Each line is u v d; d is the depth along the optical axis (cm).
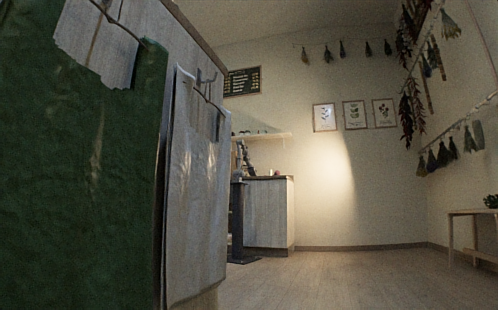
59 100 22.1
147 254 33.0
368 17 323.3
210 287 50.8
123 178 31.2
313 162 325.7
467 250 139.4
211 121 63.2
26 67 18.3
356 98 322.2
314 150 328.4
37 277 17.9
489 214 135.1
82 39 27.6
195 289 44.3
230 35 389.7
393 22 321.8
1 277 15.2
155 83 37.3
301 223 314.7
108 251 27.4
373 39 328.6
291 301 127.6
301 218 316.1
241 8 328.9
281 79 365.6
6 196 16.6
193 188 47.4
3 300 15.0
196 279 44.8
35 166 19.5
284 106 355.4
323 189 314.2
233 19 352.0
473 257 143.6
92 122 25.9
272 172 341.8
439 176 227.9
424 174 241.3
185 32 52.7
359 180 300.8
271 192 283.5
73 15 25.9
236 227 255.9
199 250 46.8
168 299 36.0
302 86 352.2
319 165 322.2
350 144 313.6
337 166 313.9
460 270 139.8
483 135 128.2
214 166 57.2
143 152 34.6
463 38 149.4
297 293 141.4
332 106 330.8
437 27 188.5
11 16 16.2
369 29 333.5
